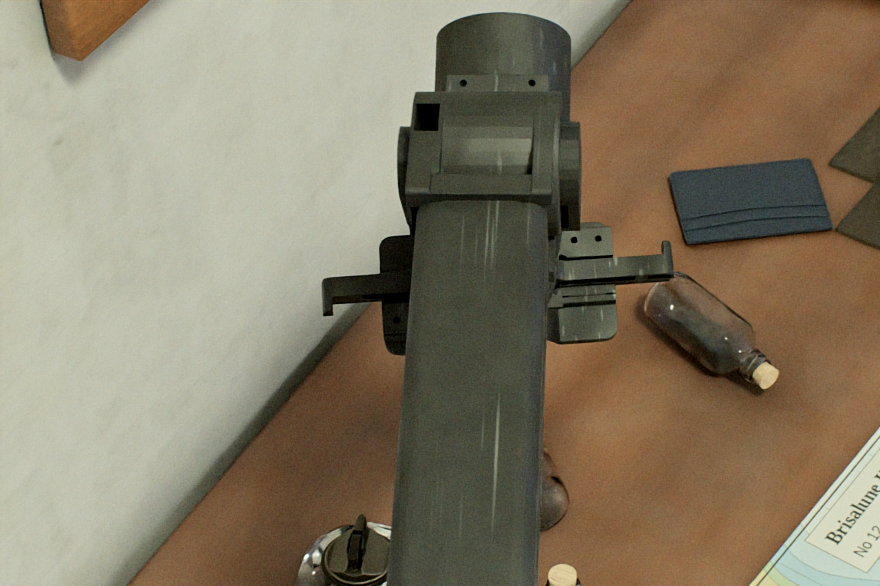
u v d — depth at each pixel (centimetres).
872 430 132.2
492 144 84.6
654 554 126.1
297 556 127.6
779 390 135.1
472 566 73.4
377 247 144.7
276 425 135.5
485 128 84.8
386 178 142.4
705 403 134.7
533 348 79.0
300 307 137.7
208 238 124.6
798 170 149.2
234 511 130.5
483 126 84.9
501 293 80.4
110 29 105.2
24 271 109.4
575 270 102.8
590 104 157.2
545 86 91.7
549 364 138.0
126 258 117.5
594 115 156.3
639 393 135.7
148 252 119.3
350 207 139.2
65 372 115.9
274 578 126.5
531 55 93.3
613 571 125.3
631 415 134.3
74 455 119.6
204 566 127.5
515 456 75.9
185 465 131.2
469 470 75.7
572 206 87.0
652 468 131.0
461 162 84.6
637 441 132.7
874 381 135.2
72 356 116.0
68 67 106.9
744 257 144.3
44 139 107.2
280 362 137.8
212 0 116.5
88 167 111.4
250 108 123.9
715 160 151.8
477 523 74.4
